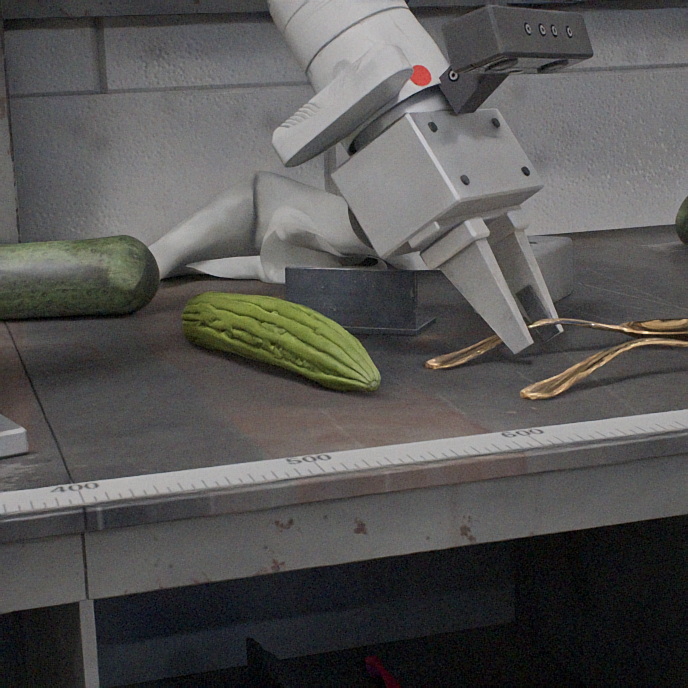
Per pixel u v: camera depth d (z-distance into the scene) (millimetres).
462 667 1229
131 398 731
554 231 1370
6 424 640
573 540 1183
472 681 1202
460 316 911
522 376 748
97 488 580
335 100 743
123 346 856
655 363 766
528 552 1276
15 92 1199
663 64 1372
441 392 721
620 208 1386
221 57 1245
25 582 575
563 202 1367
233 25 1243
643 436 631
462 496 626
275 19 814
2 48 1103
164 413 699
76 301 932
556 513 641
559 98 1346
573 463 620
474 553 1296
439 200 741
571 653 1208
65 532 558
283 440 645
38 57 1199
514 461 611
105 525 562
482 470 607
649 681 1079
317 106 751
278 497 582
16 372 798
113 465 616
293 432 657
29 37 1194
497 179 783
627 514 652
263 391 735
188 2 1201
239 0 1213
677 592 1025
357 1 784
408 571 1279
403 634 1290
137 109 1231
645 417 657
